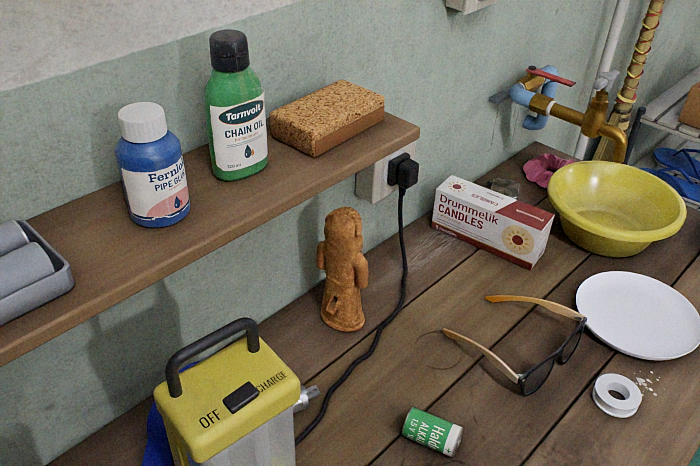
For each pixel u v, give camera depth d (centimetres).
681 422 73.3
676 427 72.7
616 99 142.0
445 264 93.9
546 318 85.7
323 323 83.8
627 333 83.0
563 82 98.9
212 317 76.6
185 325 73.7
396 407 73.7
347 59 73.4
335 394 74.9
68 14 48.1
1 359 42.1
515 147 119.1
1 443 61.9
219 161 56.3
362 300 87.4
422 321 84.6
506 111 109.6
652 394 76.3
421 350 80.6
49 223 52.4
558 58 115.3
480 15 89.9
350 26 71.3
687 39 168.5
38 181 52.4
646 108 162.1
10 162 49.9
